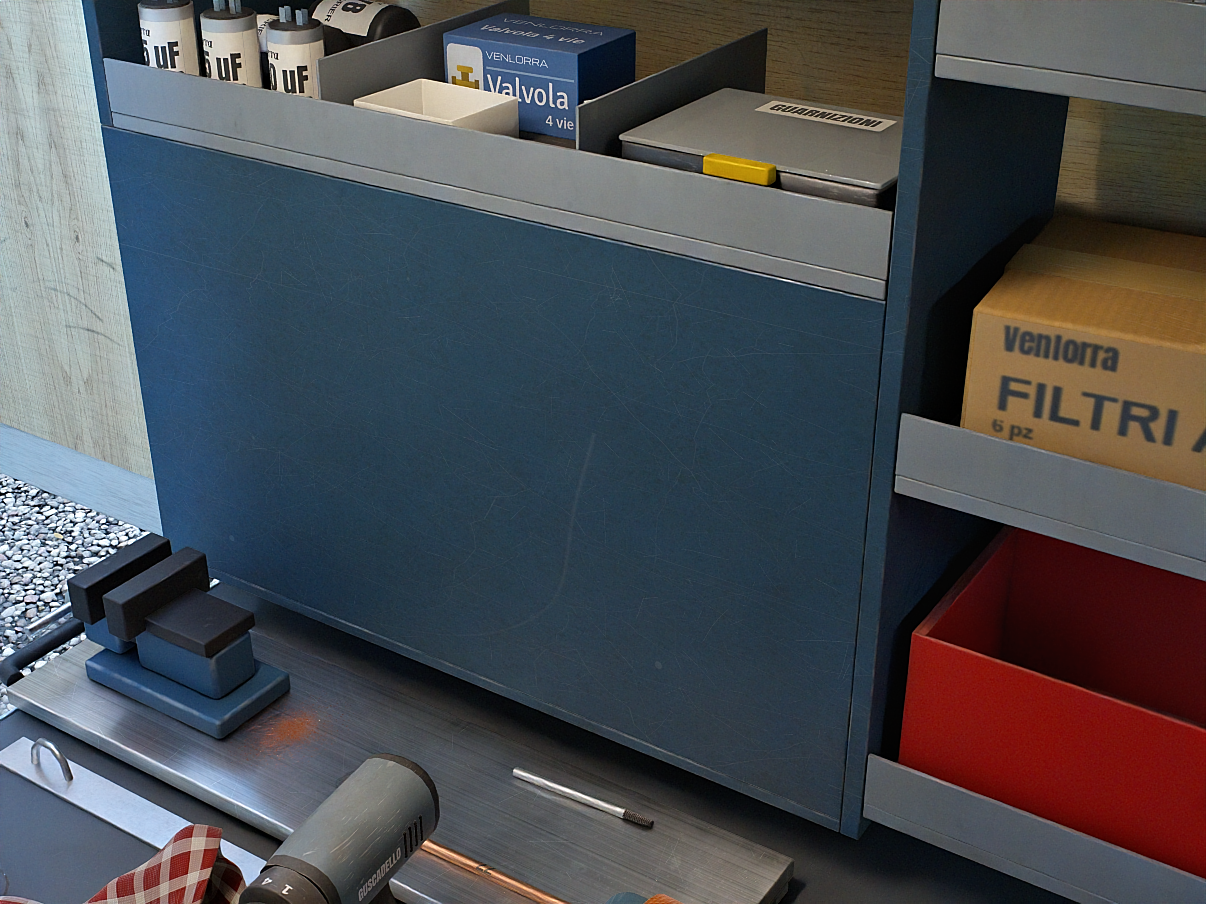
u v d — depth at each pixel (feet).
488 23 4.334
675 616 4.007
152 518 7.148
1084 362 3.219
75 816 4.361
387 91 4.110
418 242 3.985
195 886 3.868
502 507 4.196
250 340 4.489
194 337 4.622
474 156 3.775
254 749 4.460
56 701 4.658
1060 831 3.613
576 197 3.657
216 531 4.939
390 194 3.973
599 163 3.583
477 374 4.053
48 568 10.452
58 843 4.266
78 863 4.197
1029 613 4.311
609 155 3.732
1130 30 2.831
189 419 4.789
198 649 4.453
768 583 3.797
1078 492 3.249
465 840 4.129
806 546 3.690
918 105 3.108
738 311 3.534
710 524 3.824
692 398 3.702
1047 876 3.686
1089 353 3.206
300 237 4.212
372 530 4.525
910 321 3.323
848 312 3.380
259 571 4.898
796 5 4.384
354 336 4.248
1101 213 4.189
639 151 3.637
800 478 3.622
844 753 3.879
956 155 3.300
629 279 3.666
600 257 3.687
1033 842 3.668
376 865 3.227
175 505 5.004
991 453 3.325
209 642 4.442
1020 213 3.770
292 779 4.345
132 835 4.284
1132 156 4.068
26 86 6.410
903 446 3.437
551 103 4.144
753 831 4.302
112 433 7.035
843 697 3.809
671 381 3.717
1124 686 4.236
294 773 4.368
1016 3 2.924
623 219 3.608
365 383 4.298
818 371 3.481
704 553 3.871
